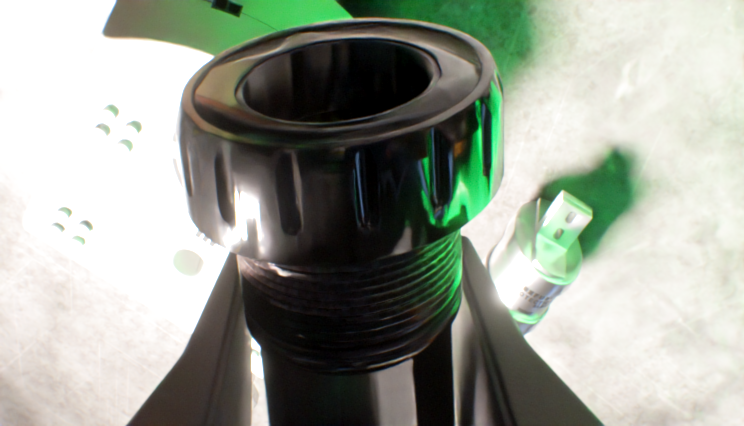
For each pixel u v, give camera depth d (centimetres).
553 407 12.9
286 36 16.0
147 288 36.2
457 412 16.4
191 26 29.6
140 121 31.2
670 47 32.3
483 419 14.2
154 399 13.2
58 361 49.7
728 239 36.6
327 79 15.8
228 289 15.3
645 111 33.9
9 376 51.3
